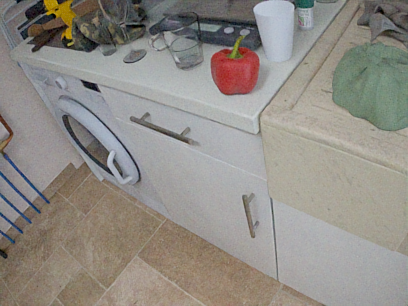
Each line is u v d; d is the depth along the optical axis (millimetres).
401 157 362
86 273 1365
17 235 1612
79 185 1756
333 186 478
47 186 1701
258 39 578
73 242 1498
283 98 485
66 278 1366
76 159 1829
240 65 458
